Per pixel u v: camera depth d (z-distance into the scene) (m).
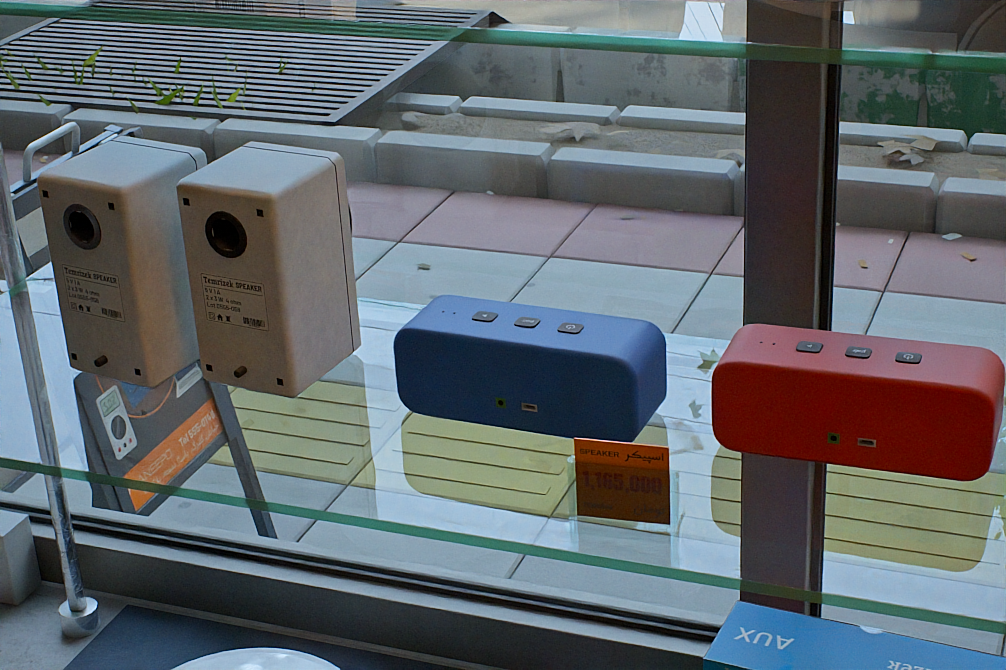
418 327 1.091
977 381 0.988
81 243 1.132
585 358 1.045
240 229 1.093
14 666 1.459
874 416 1.008
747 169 1.155
